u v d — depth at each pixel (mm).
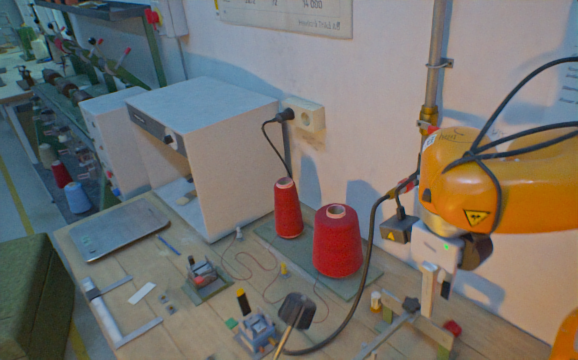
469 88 737
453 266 459
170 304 1005
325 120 1096
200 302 1001
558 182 347
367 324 906
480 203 361
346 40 921
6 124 4979
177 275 1098
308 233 1193
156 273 1113
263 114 1140
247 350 869
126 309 1008
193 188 1462
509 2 627
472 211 365
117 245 1201
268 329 863
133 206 1382
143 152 1403
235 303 994
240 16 1199
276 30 1103
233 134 1098
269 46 1157
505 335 849
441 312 915
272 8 1070
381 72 880
